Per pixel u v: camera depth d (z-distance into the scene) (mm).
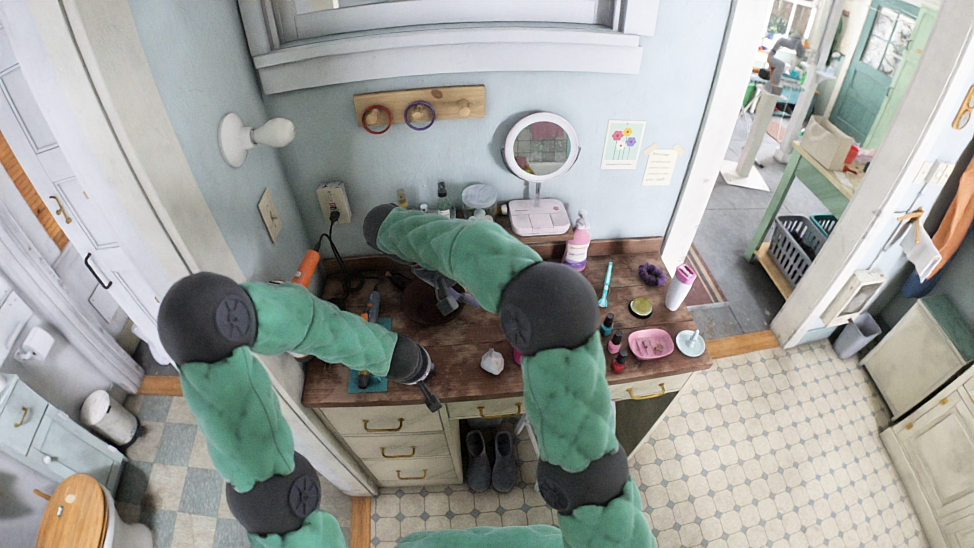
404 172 1024
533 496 1524
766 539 1303
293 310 409
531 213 1074
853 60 3748
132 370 1716
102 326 1670
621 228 1242
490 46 803
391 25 799
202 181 597
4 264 972
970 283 1335
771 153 3728
